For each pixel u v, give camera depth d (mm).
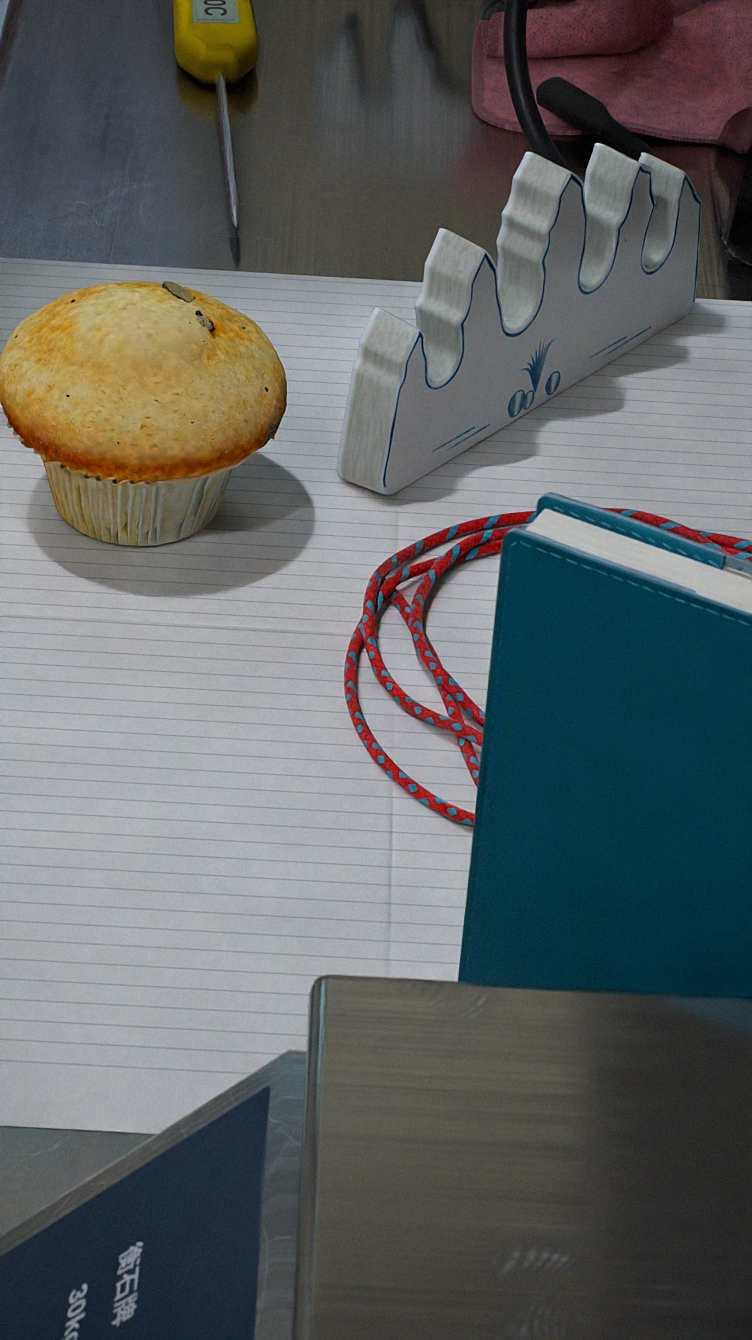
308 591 950
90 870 841
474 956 757
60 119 1186
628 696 692
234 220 1113
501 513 990
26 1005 798
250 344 950
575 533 691
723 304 1103
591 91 1225
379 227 1134
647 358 1071
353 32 1261
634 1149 615
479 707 909
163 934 823
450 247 980
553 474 1010
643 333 1075
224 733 892
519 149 1188
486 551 968
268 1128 641
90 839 852
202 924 827
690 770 694
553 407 1042
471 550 966
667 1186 608
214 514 975
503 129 1201
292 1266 607
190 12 1230
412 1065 631
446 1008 645
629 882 720
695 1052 638
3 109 1190
